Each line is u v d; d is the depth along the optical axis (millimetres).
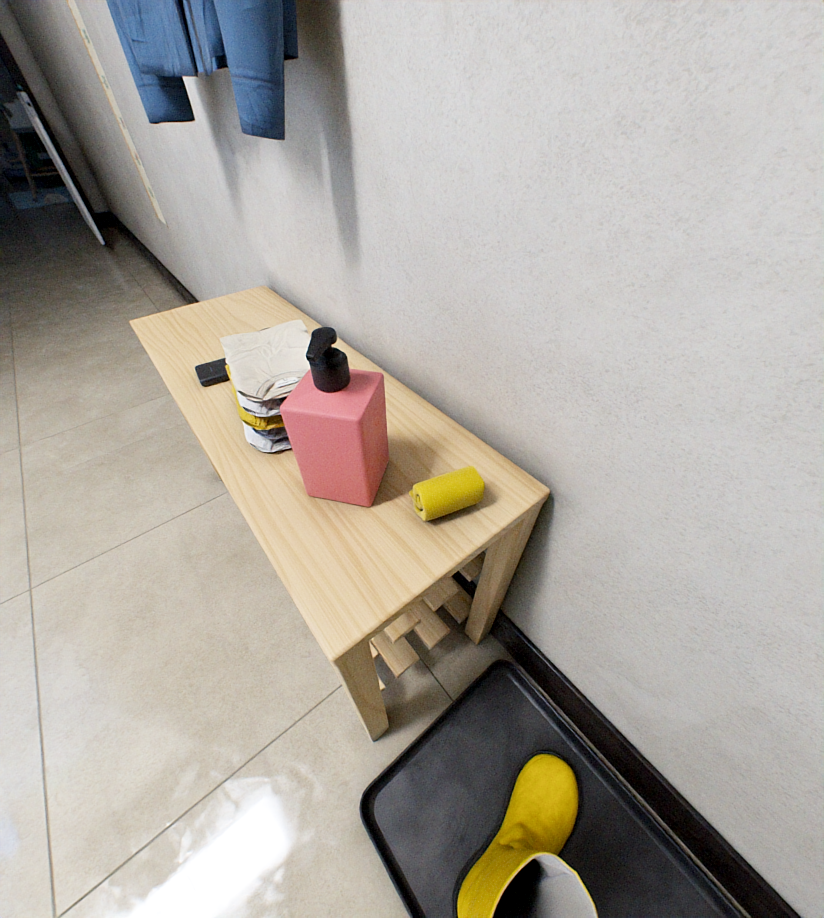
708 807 474
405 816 564
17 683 704
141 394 1360
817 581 265
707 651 367
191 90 726
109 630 770
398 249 459
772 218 204
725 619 336
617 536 391
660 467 319
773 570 285
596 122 246
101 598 819
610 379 319
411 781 592
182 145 913
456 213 367
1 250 2622
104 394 1364
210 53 390
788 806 374
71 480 1067
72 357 1557
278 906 507
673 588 365
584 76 240
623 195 253
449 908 501
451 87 313
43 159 4410
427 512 365
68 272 2281
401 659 639
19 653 742
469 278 391
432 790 584
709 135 209
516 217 320
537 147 282
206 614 789
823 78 172
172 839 554
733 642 340
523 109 277
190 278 1609
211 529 940
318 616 325
